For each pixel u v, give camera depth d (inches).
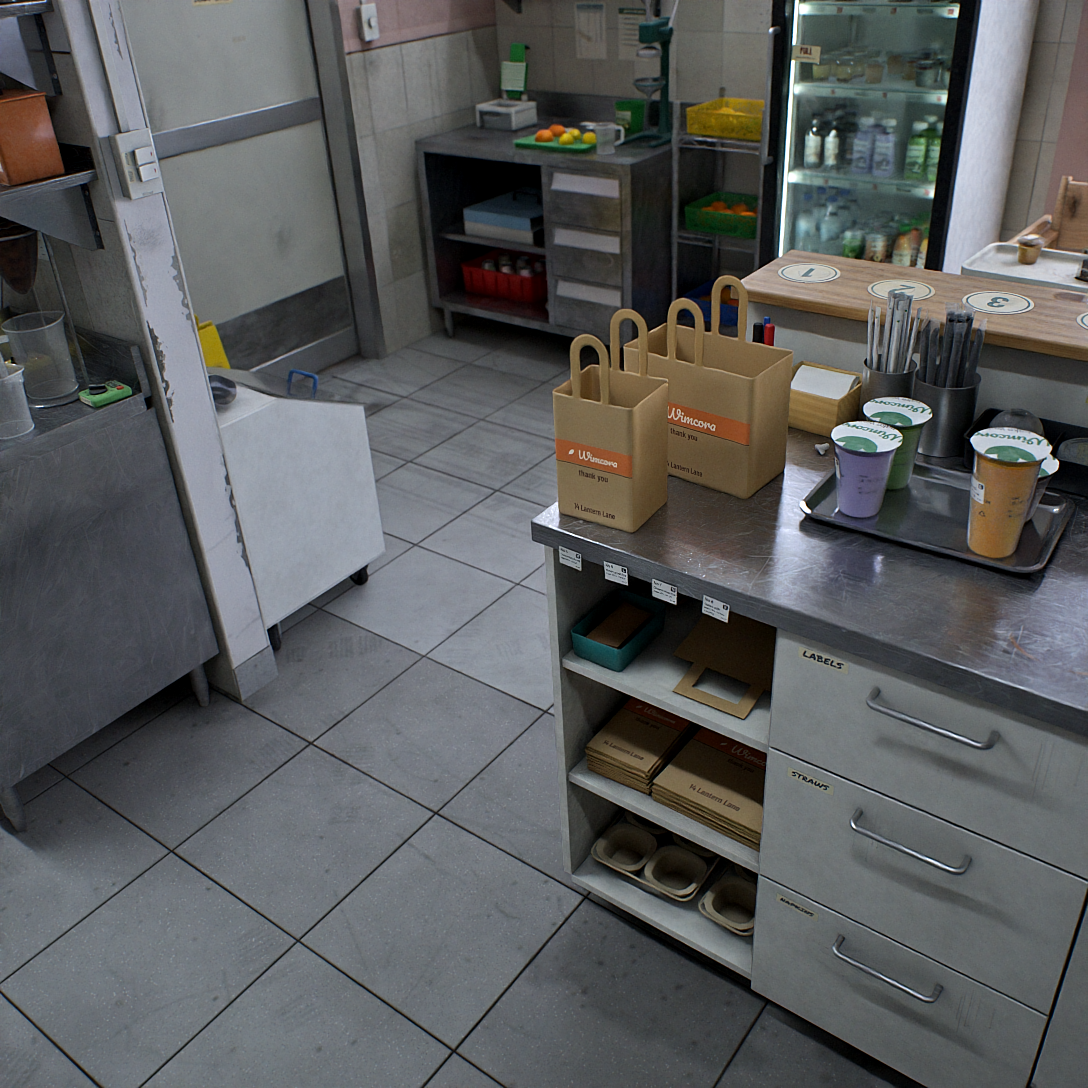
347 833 90.68
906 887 59.32
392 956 80.02
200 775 97.60
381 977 78.52
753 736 62.94
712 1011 74.82
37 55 76.66
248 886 86.37
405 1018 75.59
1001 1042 60.26
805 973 67.99
